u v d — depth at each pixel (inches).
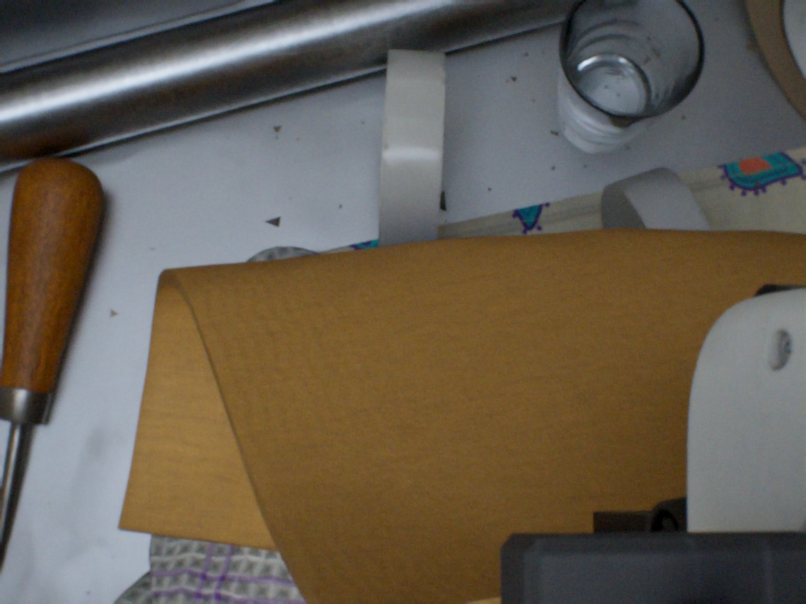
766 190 22.02
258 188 21.80
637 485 13.53
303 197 21.80
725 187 22.01
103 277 21.51
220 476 18.44
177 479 18.52
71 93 20.62
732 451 8.46
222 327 15.32
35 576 20.77
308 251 20.26
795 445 7.96
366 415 14.32
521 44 22.31
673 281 16.05
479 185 21.92
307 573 11.98
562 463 13.79
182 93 20.84
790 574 6.18
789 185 22.04
